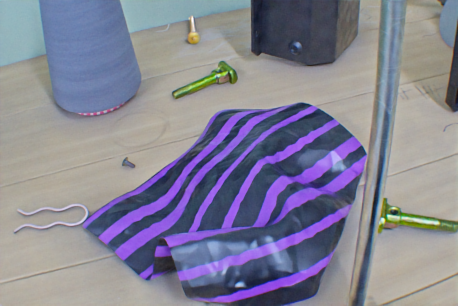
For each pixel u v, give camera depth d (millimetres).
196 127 578
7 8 673
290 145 491
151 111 604
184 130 576
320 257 407
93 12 534
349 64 647
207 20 750
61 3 521
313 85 619
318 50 625
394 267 427
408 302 401
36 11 689
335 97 600
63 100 590
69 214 497
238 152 494
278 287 396
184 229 468
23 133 593
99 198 511
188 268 385
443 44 671
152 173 531
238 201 452
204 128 576
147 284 434
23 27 696
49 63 577
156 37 726
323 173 488
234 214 450
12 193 523
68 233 480
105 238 458
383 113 208
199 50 692
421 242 443
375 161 223
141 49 705
